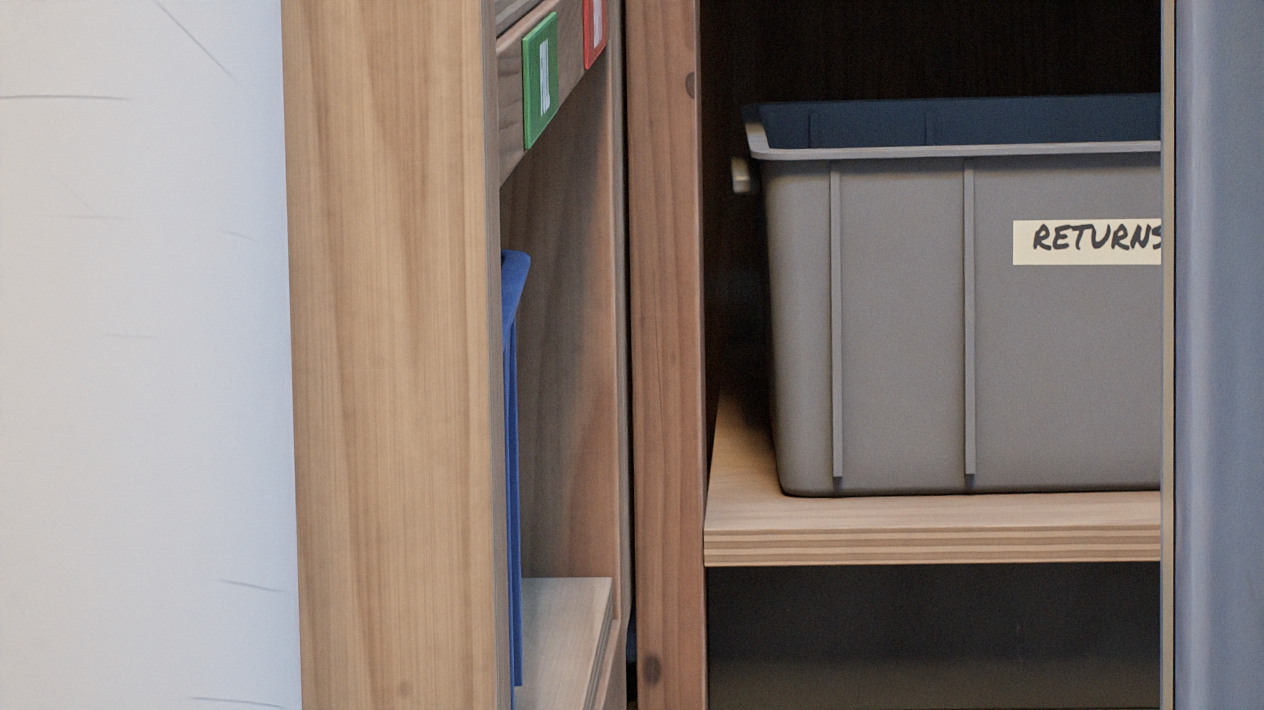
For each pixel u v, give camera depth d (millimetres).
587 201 1678
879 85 2398
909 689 1861
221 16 827
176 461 822
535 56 1148
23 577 801
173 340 819
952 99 2123
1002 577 1850
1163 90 436
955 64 2393
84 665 810
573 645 1564
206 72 823
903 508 1844
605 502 1696
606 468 1693
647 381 1798
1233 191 379
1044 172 1841
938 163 1841
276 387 863
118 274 806
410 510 994
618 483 1696
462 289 985
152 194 811
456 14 976
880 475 1871
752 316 2424
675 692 1818
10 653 801
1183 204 397
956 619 1854
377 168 983
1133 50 2385
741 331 2426
